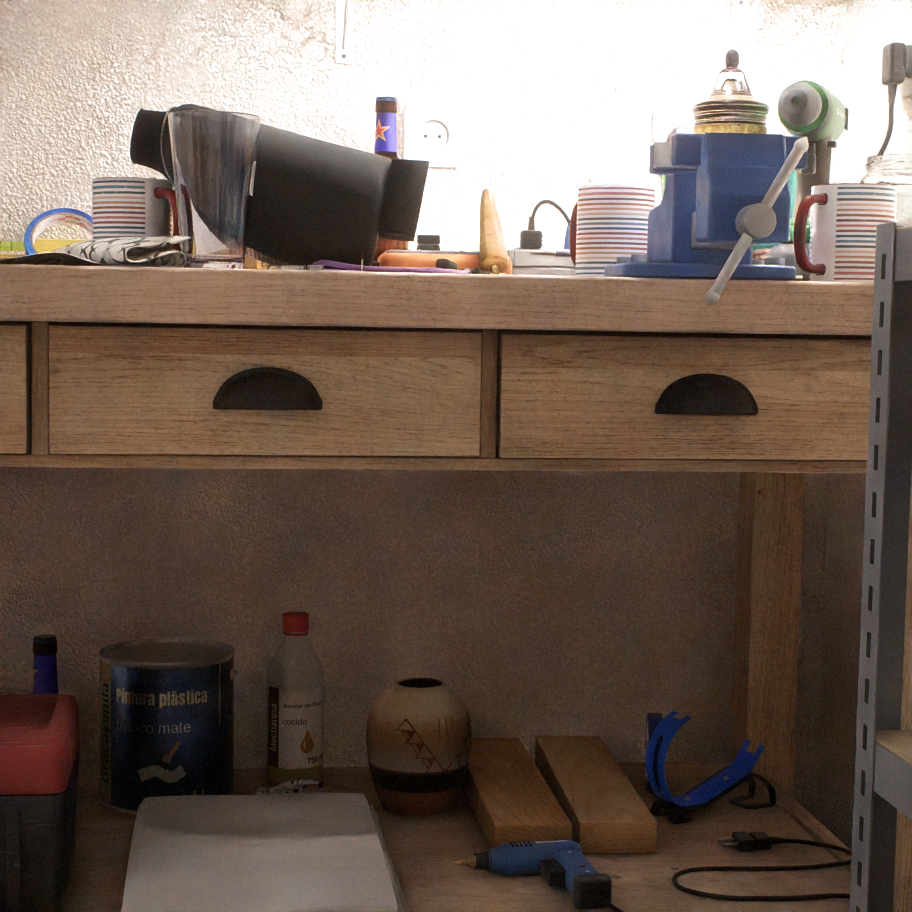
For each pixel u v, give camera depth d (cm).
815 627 231.0
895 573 134.7
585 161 221.3
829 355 161.2
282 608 221.7
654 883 174.7
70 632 218.6
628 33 220.4
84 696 219.6
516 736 227.2
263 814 183.7
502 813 185.8
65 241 206.1
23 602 217.5
